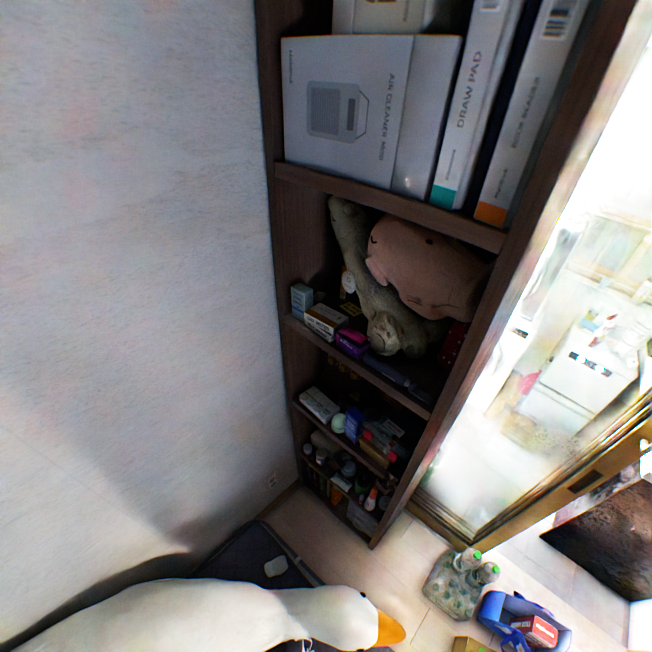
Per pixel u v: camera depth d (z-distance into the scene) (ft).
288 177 1.827
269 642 2.855
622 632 4.246
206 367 2.472
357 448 3.266
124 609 2.360
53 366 1.517
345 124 1.451
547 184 1.011
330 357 3.374
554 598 4.539
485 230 1.249
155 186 1.496
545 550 5.128
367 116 1.357
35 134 1.043
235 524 4.375
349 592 3.173
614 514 3.976
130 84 1.189
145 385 2.070
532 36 0.862
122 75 1.152
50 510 1.882
